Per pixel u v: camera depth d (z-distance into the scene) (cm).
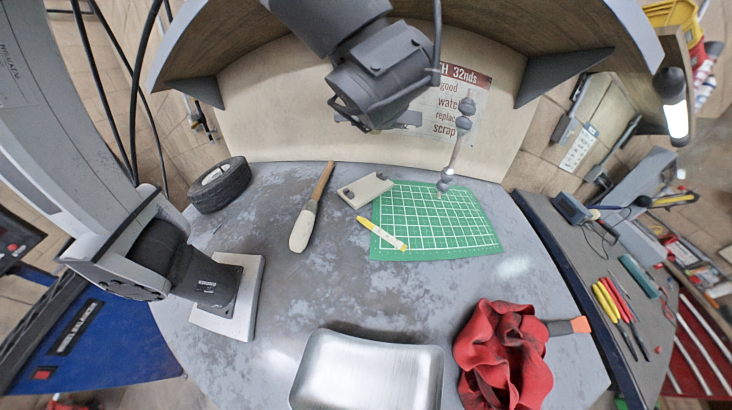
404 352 9.5
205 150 50.3
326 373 7.7
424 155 38.0
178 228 7.5
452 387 5.4
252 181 38.2
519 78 14.2
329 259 20.6
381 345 10.2
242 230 23.6
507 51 11.5
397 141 36.9
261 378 6.0
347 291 16.8
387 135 36.2
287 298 15.2
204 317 8.4
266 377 6.3
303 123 36.6
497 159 31.6
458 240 21.7
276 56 21.9
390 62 5.1
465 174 38.7
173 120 34.6
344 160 44.0
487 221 24.4
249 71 23.9
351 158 43.1
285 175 39.6
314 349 9.6
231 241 21.1
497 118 23.8
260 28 12.0
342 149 41.4
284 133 39.4
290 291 16.1
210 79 21.2
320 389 6.2
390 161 41.6
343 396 5.8
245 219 26.0
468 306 13.0
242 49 16.6
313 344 10.0
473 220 25.0
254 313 12.0
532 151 25.9
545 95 13.6
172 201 69.9
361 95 6.5
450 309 13.3
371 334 12.2
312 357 8.9
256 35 13.7
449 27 13.1
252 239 22.2
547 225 20.3
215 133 42.2
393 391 6.1
